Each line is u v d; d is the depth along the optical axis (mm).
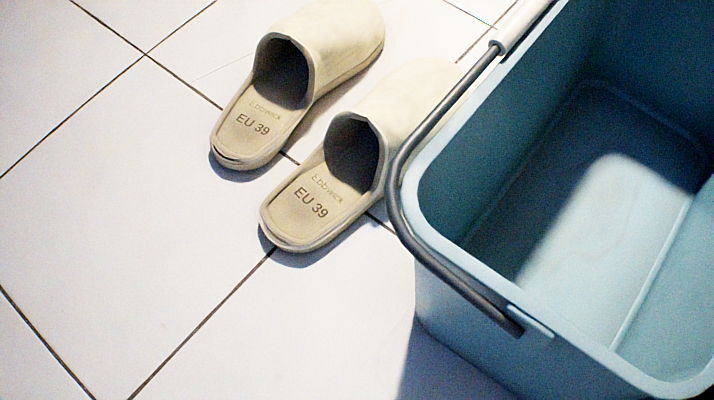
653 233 564
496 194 582
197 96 656
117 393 490
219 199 589
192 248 562
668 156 611
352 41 630
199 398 490
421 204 391
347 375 502
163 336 517
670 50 574
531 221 572
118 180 600
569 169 602
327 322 526
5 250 558
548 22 429
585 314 523
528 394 459
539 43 434
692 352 333
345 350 513
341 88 660
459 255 334
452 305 413
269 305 534
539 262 550
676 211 577
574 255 553
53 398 485
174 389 493
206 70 675
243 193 592
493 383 497
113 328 520
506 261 551
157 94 658
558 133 625
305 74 652
